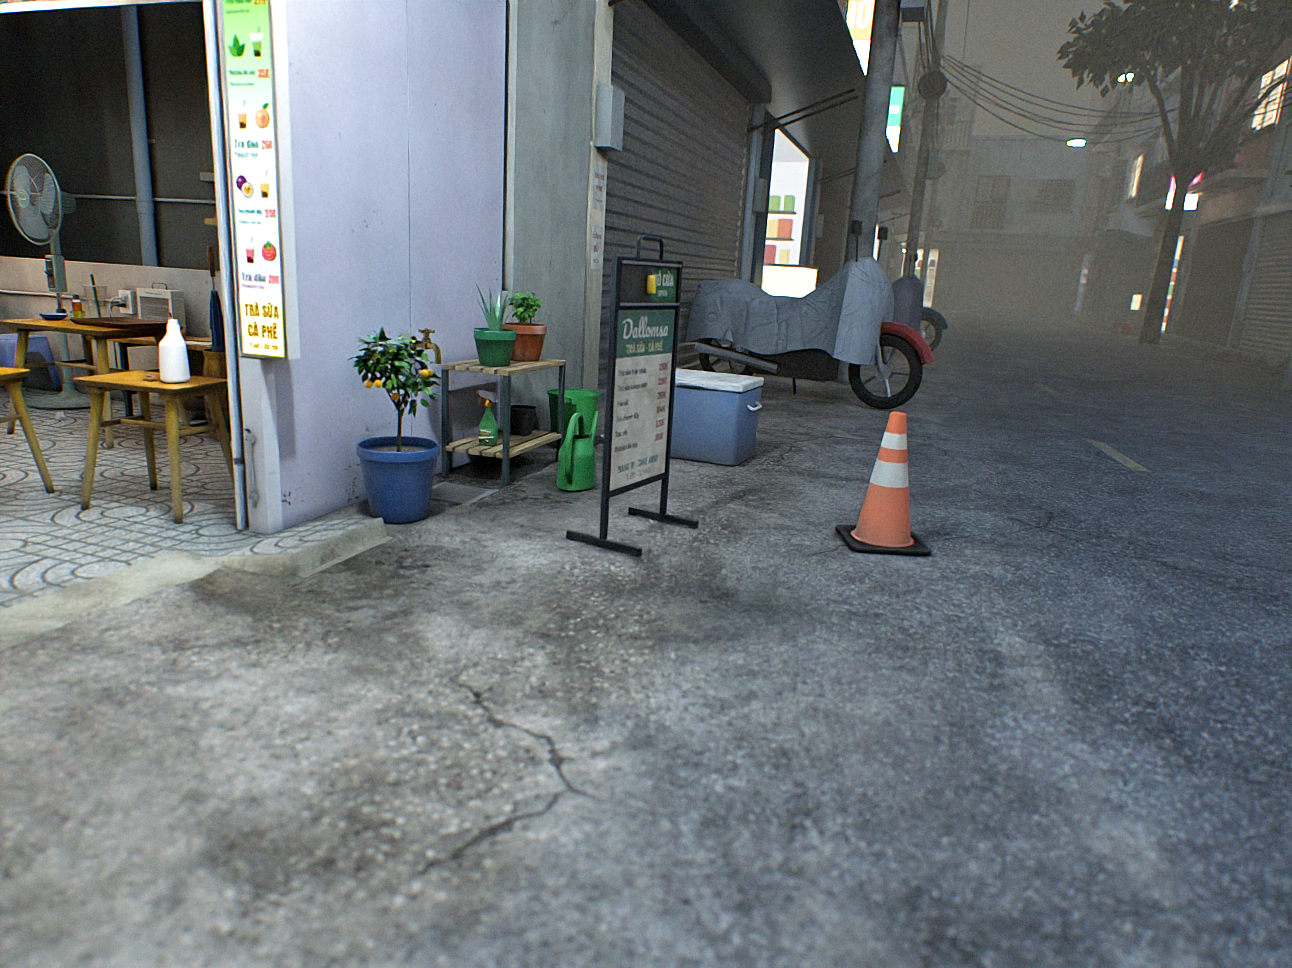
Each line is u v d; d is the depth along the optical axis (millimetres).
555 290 4283
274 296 2398
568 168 4238
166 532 2565
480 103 3398
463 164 3340
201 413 4217
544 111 3919
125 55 5168
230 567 2317
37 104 5614
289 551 2312
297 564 2293
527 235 3922
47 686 1648
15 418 2755
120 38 5272
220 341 3722
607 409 2549
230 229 2435
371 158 2815
